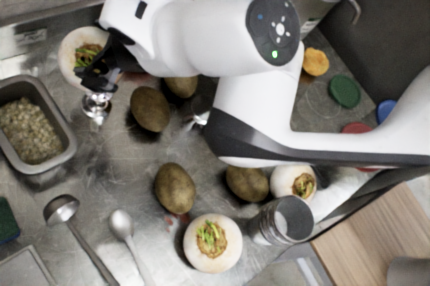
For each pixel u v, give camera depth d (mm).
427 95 380
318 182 823
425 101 379
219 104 429
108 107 713
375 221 952
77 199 645
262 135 405
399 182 1054
